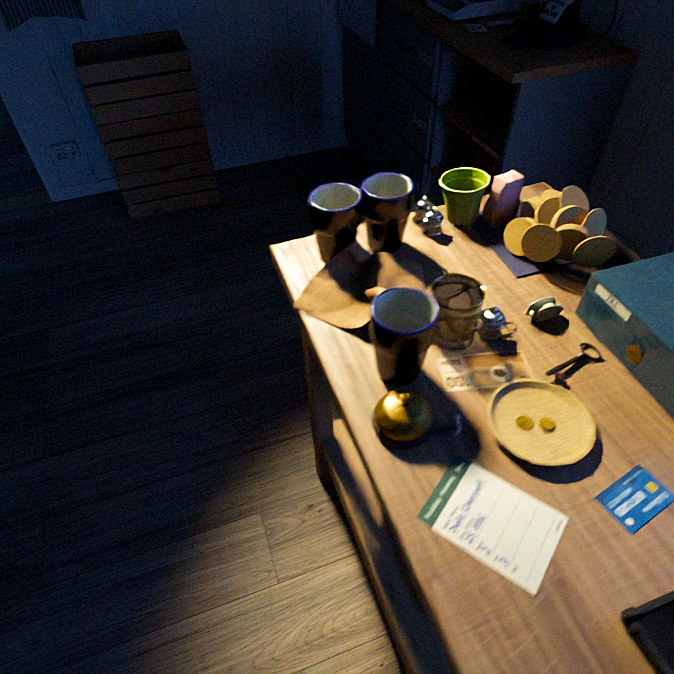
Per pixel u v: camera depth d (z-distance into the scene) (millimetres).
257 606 1331
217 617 1315
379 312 725
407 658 1036
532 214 975
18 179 2885
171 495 1549
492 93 1912
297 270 940
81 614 1328
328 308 862
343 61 2735
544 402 717
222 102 2666
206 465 1616
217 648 1267
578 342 801
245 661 1246
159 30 2354
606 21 1626
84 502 1540
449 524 607
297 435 1684
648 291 747
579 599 548
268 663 1242
